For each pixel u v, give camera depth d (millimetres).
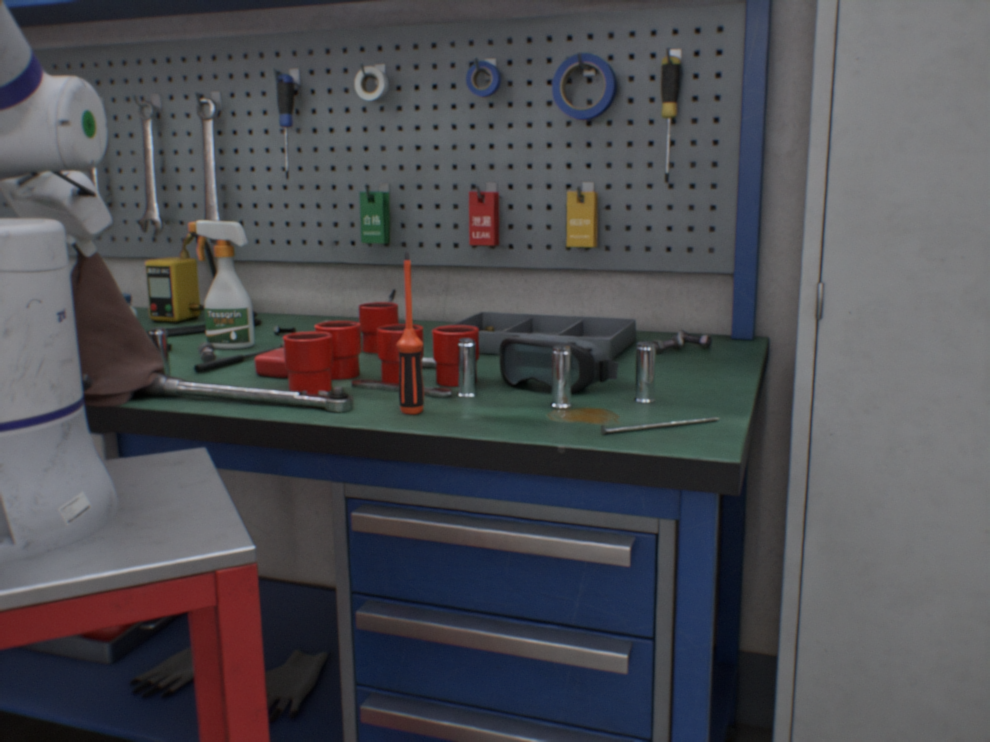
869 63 1154
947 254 1170
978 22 1107
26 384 786
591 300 1769
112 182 2027
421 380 1168
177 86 1924
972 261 1162
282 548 2128
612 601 1097
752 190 1586
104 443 1264
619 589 1091
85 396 1235
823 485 1280
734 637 1742
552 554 1072
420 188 1835
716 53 1605
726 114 1585
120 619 768
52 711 1622
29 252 777
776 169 1613
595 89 1648
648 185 1690
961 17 1112
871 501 1263
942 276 1177
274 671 1724
